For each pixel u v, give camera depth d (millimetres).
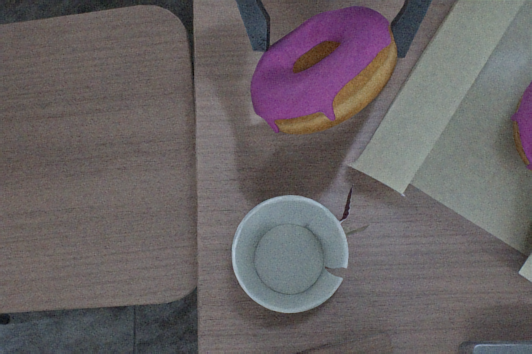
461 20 649
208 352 643
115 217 965
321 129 462
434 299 647
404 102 636
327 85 444
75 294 951
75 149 980
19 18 1483
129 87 992
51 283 953
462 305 646
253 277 615
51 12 1484
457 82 633
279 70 487
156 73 994
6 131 985
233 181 666
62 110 988
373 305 647
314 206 567
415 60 680
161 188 970
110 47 1001
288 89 458
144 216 965
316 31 493
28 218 967
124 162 976
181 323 1386
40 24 1007
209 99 678
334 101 446
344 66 443
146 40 1001
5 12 1486
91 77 995
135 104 988
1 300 951
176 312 1389
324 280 609
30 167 977
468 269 651
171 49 999
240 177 666
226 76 681
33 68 998
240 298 650
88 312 1392
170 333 1383
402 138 624
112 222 964
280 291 643
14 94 993
